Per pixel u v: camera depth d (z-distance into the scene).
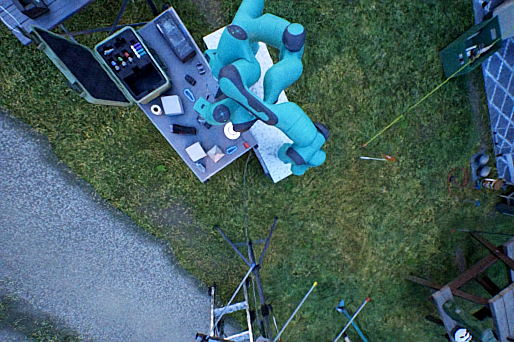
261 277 2.117
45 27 0.715
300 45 0.667
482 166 2.333
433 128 2.037
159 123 0.982
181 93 0.966
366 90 1.775
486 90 2.043
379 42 1.684
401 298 2.713
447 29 1.768
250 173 1.769
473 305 3.139
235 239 1.923
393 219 2.279
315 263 2.219
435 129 2.052
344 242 2.211
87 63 0.725
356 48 1.658
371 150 1.963
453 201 2.400
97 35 1.288
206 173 1.099
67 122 1.359
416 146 2.062
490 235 2.731
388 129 1.926
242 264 2.020
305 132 0.584
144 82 0.910
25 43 0.716
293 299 2.300
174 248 1.818
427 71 1.841
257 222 1.921
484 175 2.330
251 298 2.167
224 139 1.068
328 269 2.285
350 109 1.795
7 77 1.258
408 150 2.055
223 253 1.939
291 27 0.647
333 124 1.803
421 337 3.076
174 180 1.648
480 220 2.602
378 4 1.598
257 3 0.770
